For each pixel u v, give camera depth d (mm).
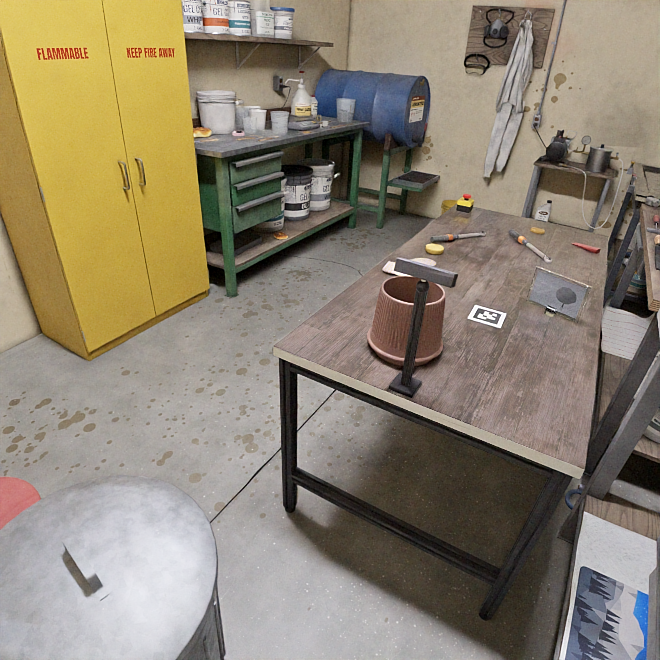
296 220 3499
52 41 1549
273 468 1692
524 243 1848
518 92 3315
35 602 675
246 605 1259
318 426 1893
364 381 1047
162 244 2335
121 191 2021
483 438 936
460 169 3999
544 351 1188
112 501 852
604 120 3252
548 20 3127
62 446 1721
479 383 1059
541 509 954
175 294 2534
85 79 1705
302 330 1221
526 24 3112
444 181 4127
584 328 1302
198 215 2491
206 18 2457
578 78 3215
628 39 2944
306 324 1248
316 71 3722
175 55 2019
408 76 3487
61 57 1597
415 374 1078
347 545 1437
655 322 1349
